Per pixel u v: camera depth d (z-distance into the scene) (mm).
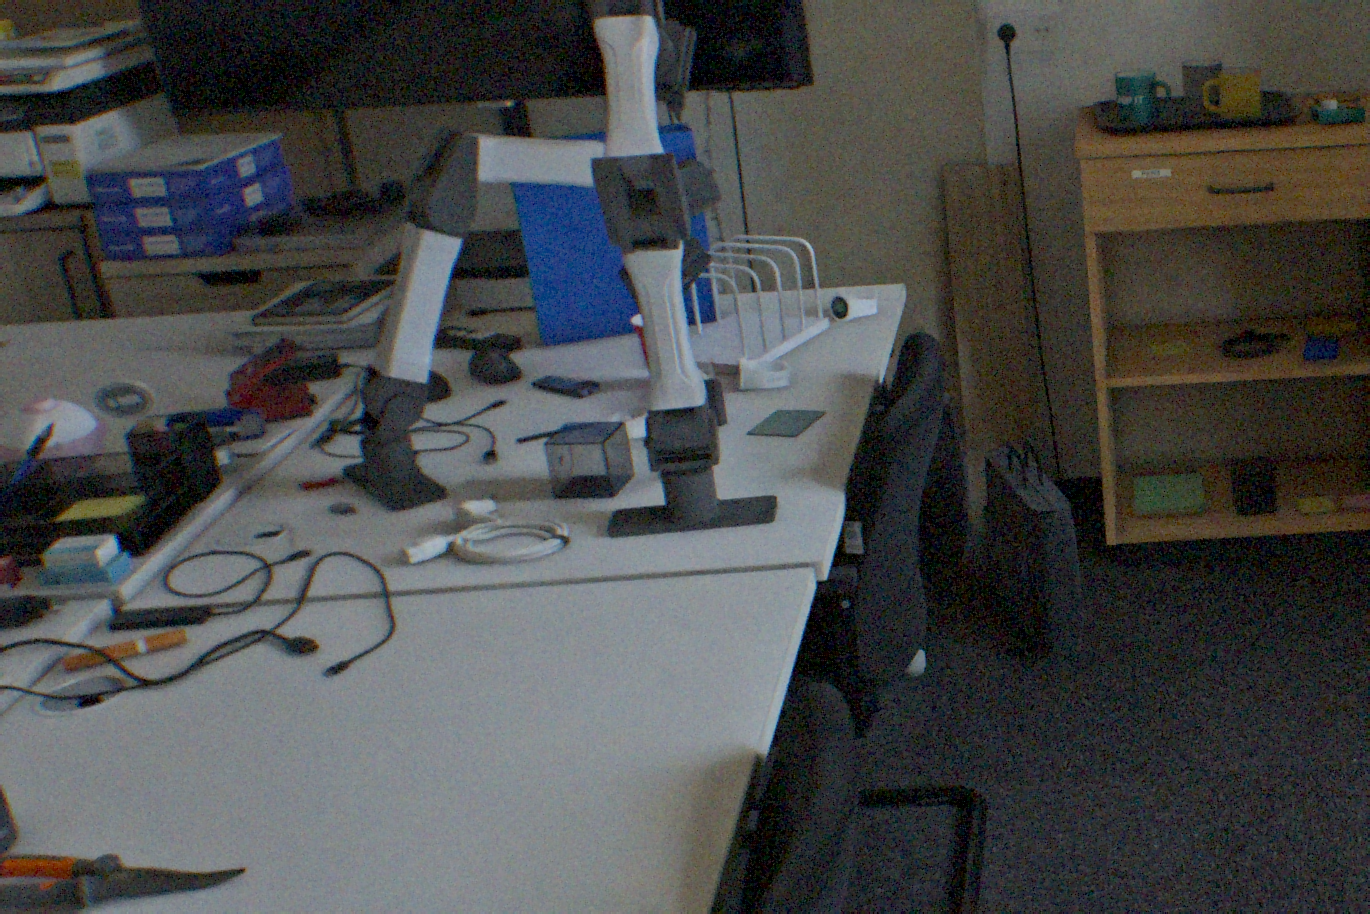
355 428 2667
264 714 1878
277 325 2952
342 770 1766
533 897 1555
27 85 3292
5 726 1877
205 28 3374
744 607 2067
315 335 2941
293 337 2940
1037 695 3395
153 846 1654
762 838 1741
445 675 1942
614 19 2138
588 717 1844
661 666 1941
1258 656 3502
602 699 1878
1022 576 3522
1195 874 2841
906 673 3478
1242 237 4007
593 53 3429
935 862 2900
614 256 2995
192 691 1932
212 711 1889
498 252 3517
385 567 2197
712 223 3918
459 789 1724
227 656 2006
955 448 3871
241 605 2126
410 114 3819
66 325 3172
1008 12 3789
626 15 2154
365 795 1721
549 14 3394
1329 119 3583
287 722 1860
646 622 2042
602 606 2085
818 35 3805
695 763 1751
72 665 1980
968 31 3816
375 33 3393
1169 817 2993
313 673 1959
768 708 1846
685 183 2561
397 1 3370
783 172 3891
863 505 2365
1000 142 3926
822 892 1416
